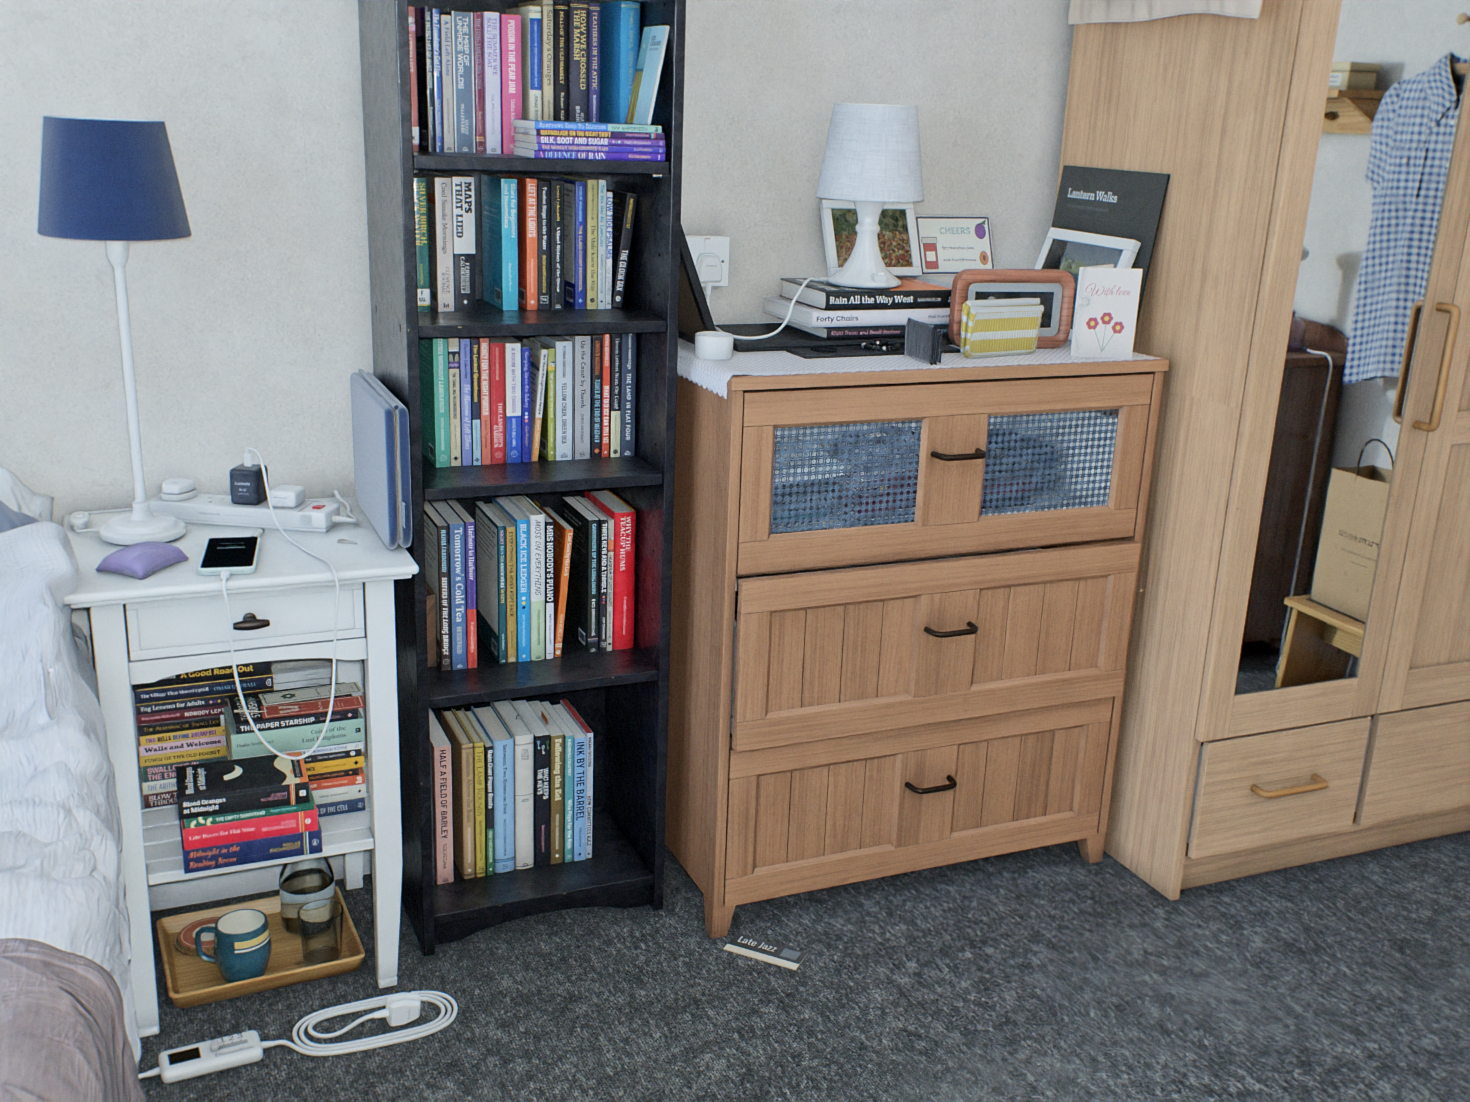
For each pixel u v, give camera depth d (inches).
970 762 101.93
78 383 87.79
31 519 82.83
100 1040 49.41
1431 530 102.79
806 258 104.21
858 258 98.61
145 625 78.45
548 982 91.75
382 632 83.45
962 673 97.94
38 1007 48.54
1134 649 105.55
